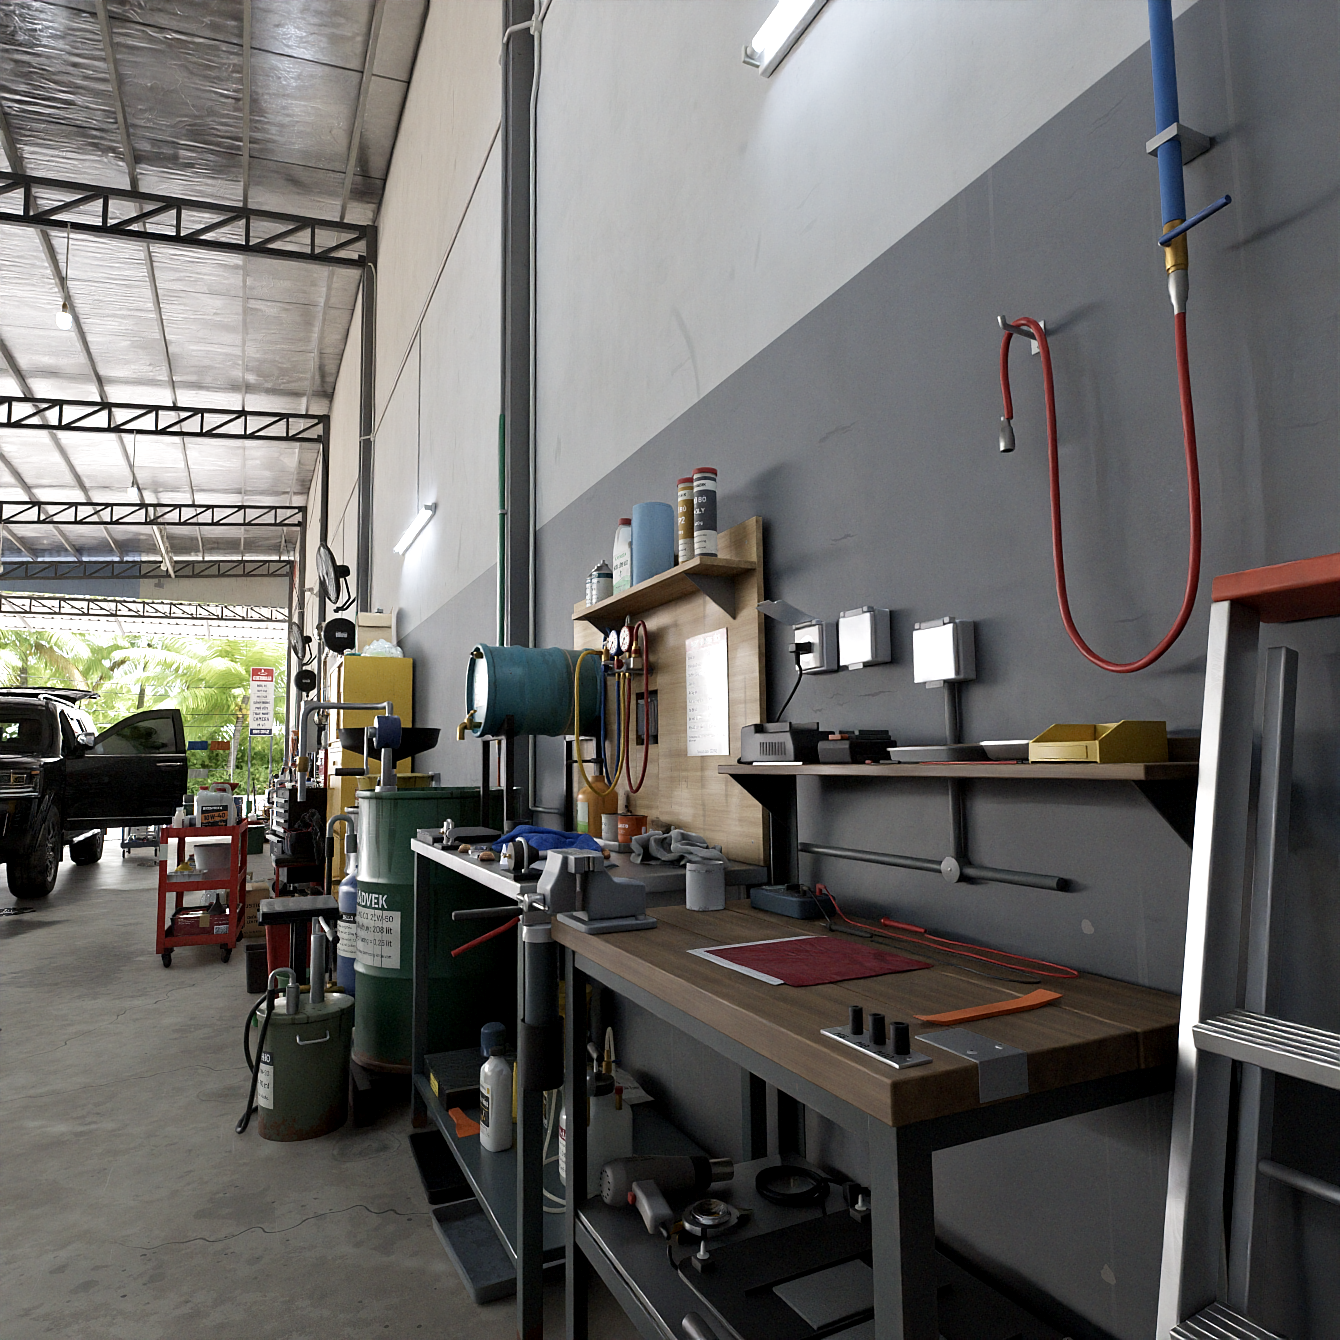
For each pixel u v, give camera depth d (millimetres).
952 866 1414
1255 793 1021
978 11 1452
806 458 1866
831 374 1793
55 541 19445
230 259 9293
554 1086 1588
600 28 3084
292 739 16996
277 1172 2363
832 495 1779
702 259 2328
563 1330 1692
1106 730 1145
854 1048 855
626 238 2812
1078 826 1235
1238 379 1052
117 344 10882
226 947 4857
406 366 6803
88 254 8965
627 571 2367
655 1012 1258
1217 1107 873
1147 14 1174
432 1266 1912
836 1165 1707
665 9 2588
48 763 7492
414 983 2688
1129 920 1161
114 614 21388
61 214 8294
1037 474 1317
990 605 1393
